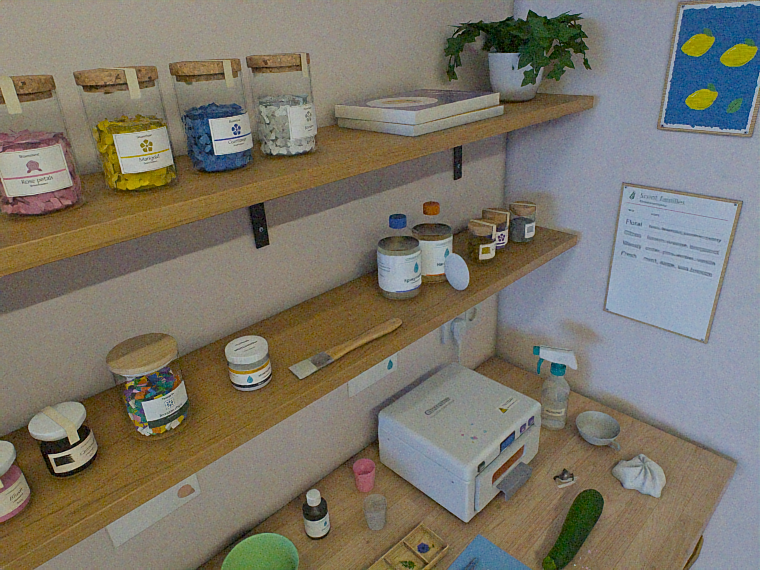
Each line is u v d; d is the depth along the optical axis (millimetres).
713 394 1145
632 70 1049
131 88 527
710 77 957
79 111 647
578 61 1117
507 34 975
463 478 983
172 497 898
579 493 1035
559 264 1311
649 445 1201
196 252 807
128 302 755
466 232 1259
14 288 651
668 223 1091
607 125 1118
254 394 737
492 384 1186
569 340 1363
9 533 547
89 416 711
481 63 1153
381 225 1074
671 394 1214
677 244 1092
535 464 1167
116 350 651
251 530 1049
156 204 533
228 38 750
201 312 841
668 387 1213
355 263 1052
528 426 1102
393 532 1028
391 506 1084
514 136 1283
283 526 1053
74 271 693
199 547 973
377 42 938
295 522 1060
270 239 895
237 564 911
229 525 1010
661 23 987
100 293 724
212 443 653
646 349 1221
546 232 1234
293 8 807
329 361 791
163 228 531
